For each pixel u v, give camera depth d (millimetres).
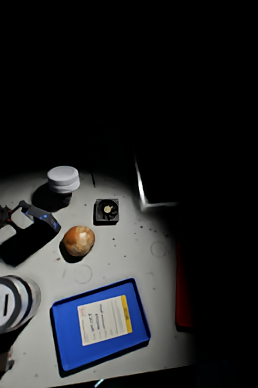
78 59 2137
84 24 2325
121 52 2232
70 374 612
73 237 687
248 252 1290
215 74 2257
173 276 734
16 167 816
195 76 2217
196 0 1967
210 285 733
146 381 720
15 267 695
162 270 737
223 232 807
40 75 2017
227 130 1006
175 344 664
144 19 2455
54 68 2065
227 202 1293
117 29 2189
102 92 2021
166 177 852
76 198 797
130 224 782
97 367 624
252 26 2092
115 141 900
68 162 845
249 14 2090
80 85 2024
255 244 831
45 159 839
